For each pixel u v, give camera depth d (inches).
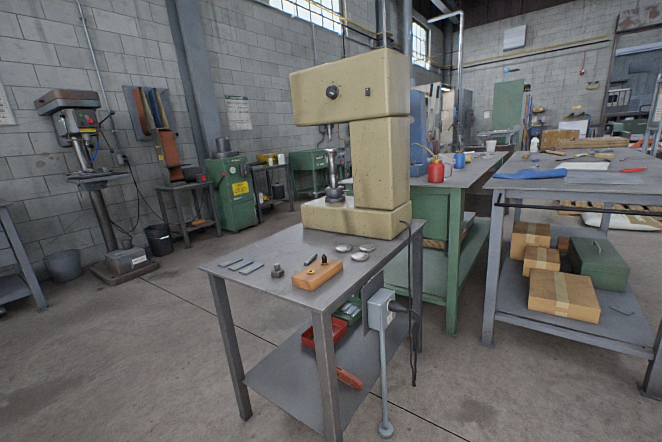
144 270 111.61
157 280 105.97
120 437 48.52
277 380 47.18
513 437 43.39
